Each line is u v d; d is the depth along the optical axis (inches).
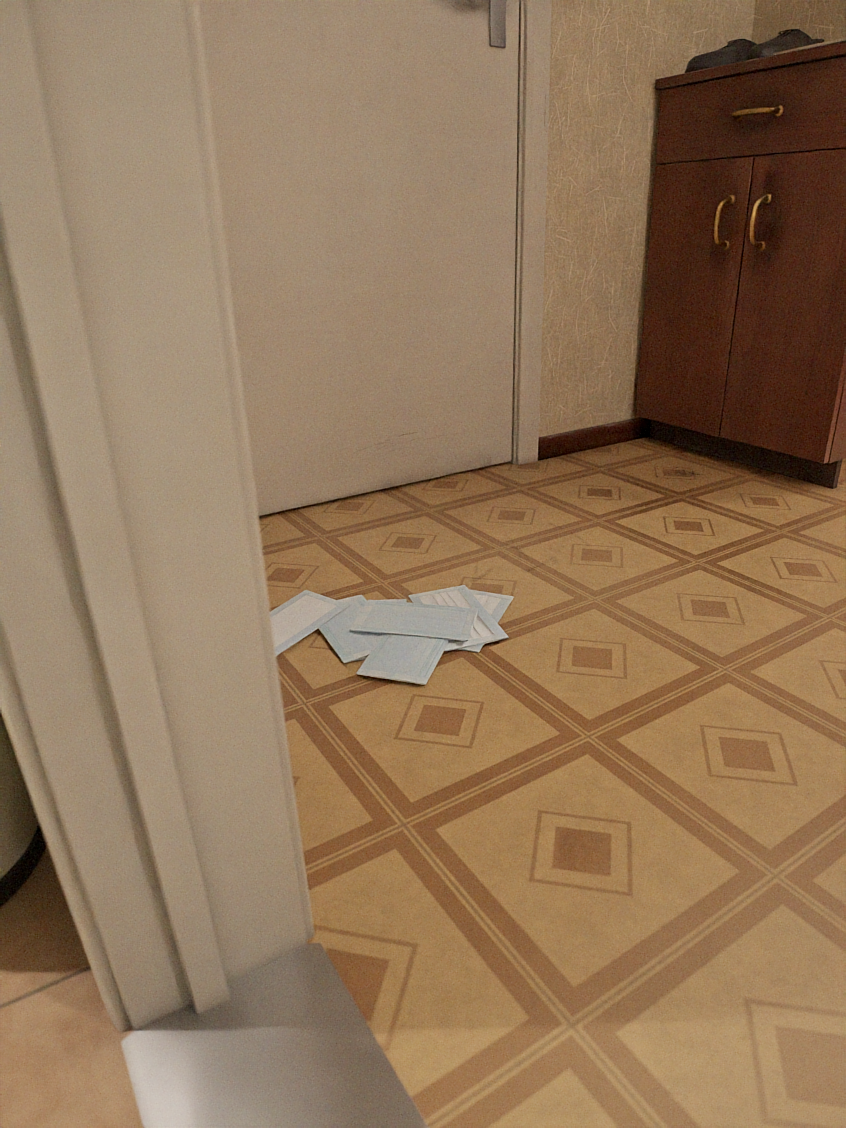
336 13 49.55
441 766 31.66
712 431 70.32
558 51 59.59
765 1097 18.84
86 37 12.42
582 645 40.64
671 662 38.81
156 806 18.06
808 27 65.54
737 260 63.54
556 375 71.50
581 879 25.87
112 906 18.90
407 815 29.00
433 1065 19.98
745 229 62.28
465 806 29.39
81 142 12.95
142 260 14.19
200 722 18.48
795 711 34.55
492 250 62.94
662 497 62.67
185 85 13.52
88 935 19.16
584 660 39.21
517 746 32.78
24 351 13.62
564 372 71.93
